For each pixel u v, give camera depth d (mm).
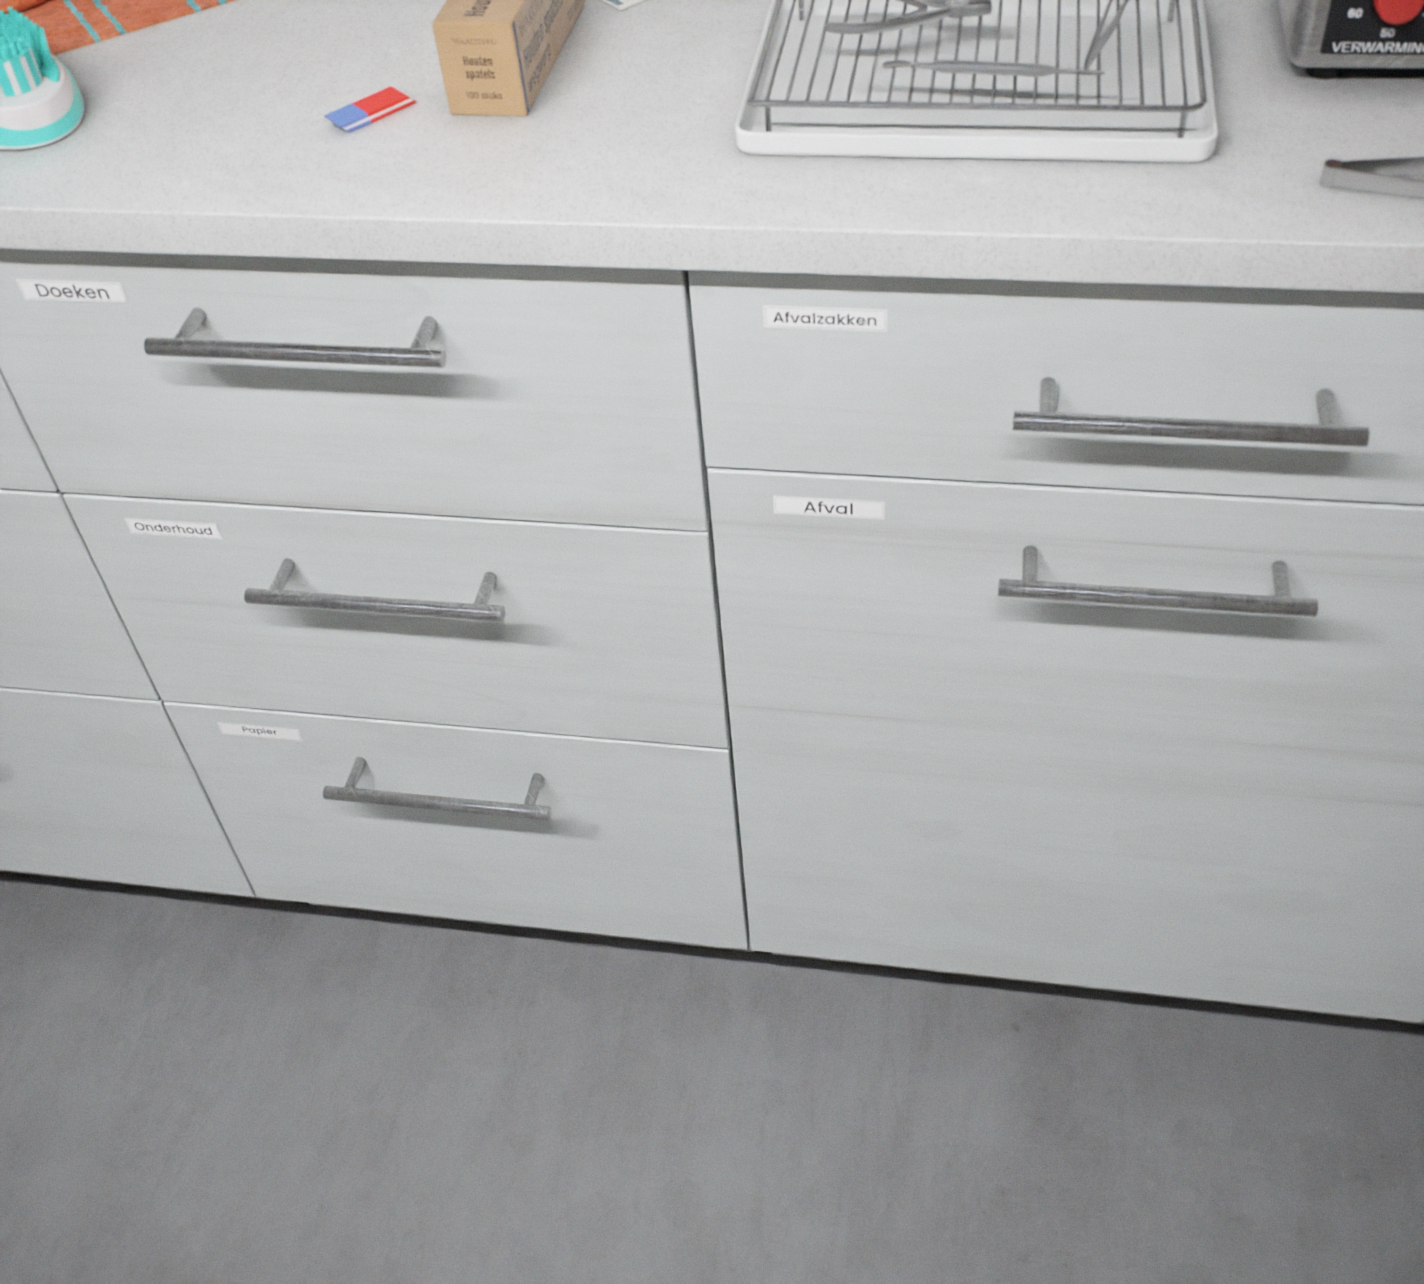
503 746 1324
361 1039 1572
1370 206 862
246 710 1351
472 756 1342
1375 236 842
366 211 942
